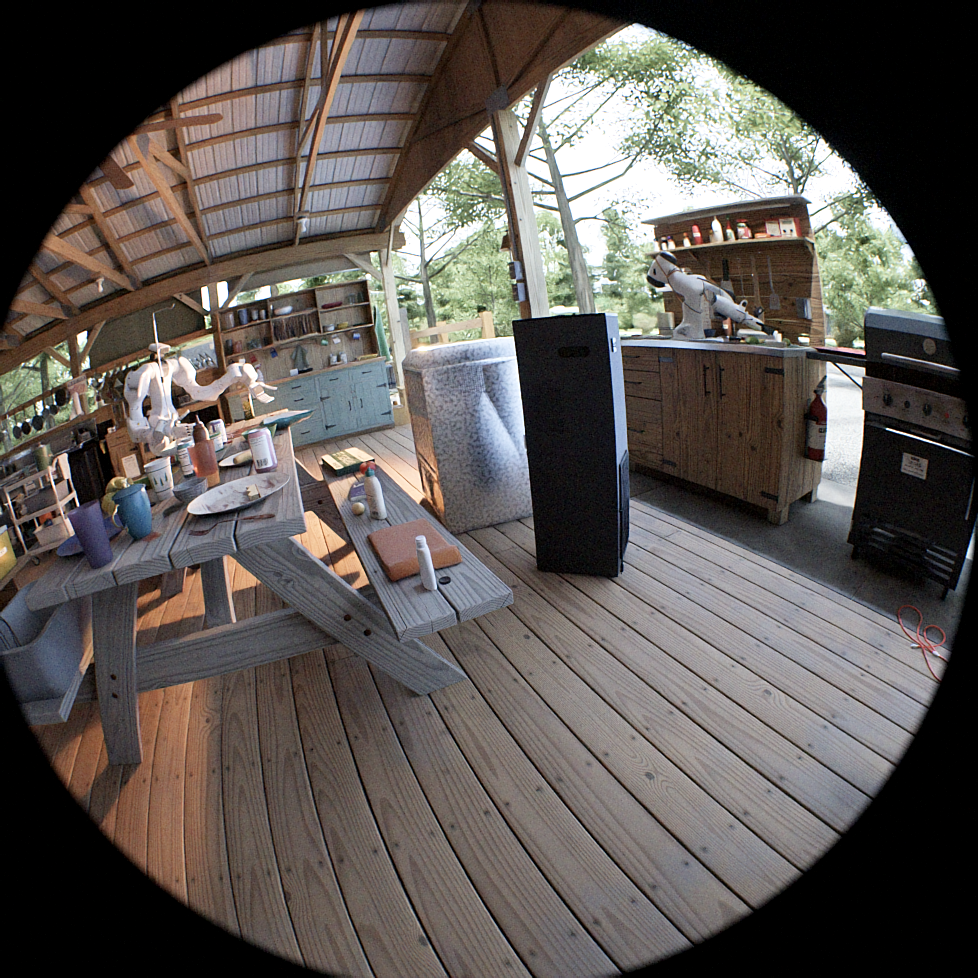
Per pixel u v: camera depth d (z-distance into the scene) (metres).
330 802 0.927
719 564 1.734
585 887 0.638
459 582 1.104
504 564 2.051
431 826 0.854
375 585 1.137
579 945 0.496
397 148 3.862
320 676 1.435
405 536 1.351
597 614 1.590
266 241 4.955
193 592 2.093
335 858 0.755
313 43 1.830
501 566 2.034
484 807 0.898
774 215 1.675
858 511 1.399
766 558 1.690
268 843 0.775
